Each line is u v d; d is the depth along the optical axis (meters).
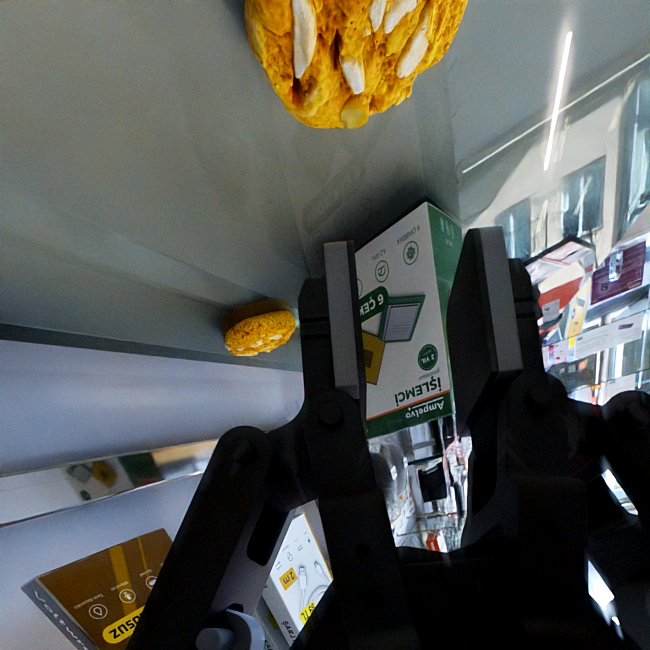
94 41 0.090
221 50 0.100
